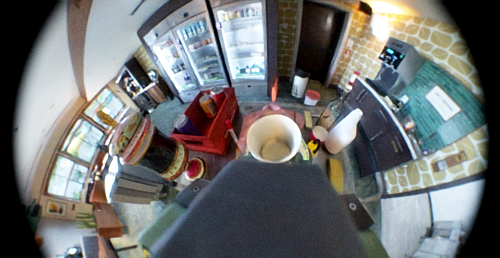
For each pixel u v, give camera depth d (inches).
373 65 24.99
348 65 50.60
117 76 45.22
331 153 12.55
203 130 17.09
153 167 5.80
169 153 7.06
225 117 13.25
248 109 19.17
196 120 15.95
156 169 6.16
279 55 67.45
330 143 11.64
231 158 14.20
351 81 50.01
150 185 31.96
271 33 33.59
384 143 20.86
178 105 92.60
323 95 74.79
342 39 34.15
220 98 13.67
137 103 103.75
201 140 10.04
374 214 20.56
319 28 39.64
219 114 11.41
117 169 17.36
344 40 33.74
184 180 12.94
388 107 17.12
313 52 62.85
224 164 13.82
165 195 42.40
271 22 27.82
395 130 14.52
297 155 3.85
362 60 32.83
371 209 23.09
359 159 39.08
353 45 33.03
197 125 16.42
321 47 53.55
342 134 9.19
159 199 39.94
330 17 26.31
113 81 47.49
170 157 7.15
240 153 14.39
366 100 30.51
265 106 17.58
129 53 33.97
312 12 29.01
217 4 18.71
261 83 66.01
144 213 34.98
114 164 19.00
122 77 54.19
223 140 13.39
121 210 31.64
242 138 15.11
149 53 34.64
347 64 51.05
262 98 76.78
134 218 31.07
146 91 84.59
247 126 16.21
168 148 7.04
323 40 48.19
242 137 15.15
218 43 42.60
